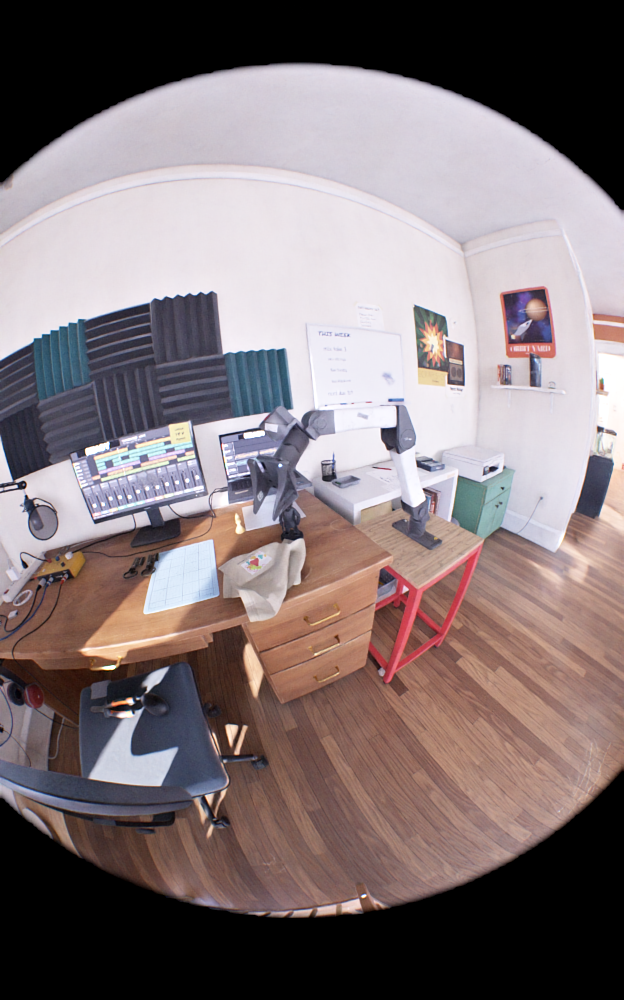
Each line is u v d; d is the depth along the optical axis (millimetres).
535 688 494
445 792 276
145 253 576
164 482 831
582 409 842
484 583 1209
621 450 2081
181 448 820
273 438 509
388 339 1158
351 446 1299
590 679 322
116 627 424
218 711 710
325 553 673
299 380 1066
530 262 684
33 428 609
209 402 919
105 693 422
